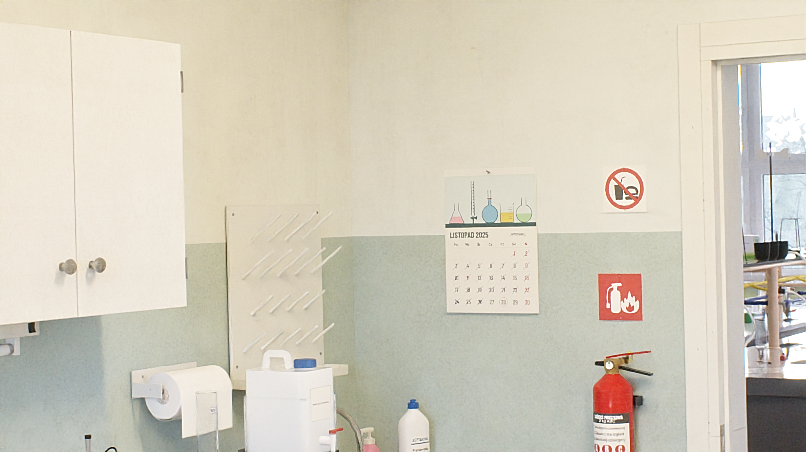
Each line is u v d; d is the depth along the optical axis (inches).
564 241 179.74
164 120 146.42
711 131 170.28
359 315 193.73
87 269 137.22
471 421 186.19
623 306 176.09
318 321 186.31
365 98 192.73
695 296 171.53
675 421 173.44
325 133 189.40
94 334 154.26
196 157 168.28
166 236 146.38
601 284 177.37
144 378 160.06
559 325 180.25
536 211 181.11
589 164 178.02
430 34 188.01
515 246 182.49
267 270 175.98
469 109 185.56
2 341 143.80
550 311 180.78
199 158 168.71
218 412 161.76
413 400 185.23
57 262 134.07
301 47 185.39
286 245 181.02
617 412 171.94
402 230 190.44
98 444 154.48
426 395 189.19
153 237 144.80
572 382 179.56
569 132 179.18
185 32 167.06
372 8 191.99
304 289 183.95
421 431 184.75
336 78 191.64
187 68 167.24
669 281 173.49
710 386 170.86
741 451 176.30
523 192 181.89
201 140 169.06
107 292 139.36
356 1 193.12
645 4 174.30
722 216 171.55
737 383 175.56
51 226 133.53
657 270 174.17
